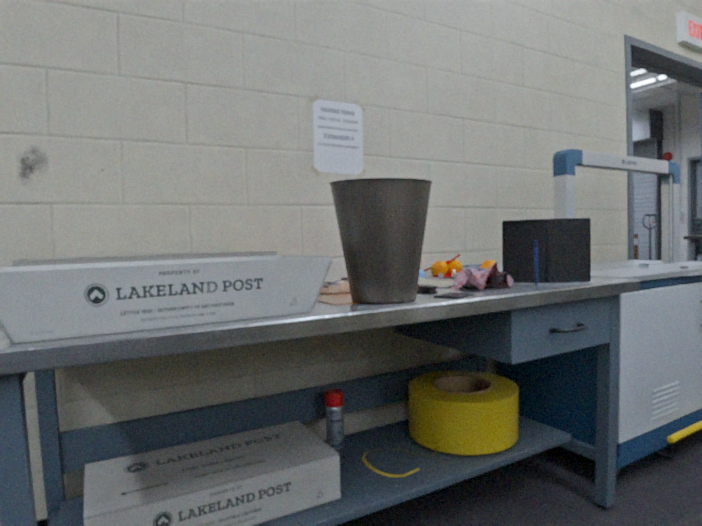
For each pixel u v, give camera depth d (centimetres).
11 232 134.0
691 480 174.1
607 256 271.0
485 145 222.1
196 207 159.4
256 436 145.3
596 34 261.6
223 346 88.2
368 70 190.2
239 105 165.4
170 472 122.5
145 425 144.7
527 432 173.6
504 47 226.6
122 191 148.2
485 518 157.6
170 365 156.8
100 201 145.2
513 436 162.0
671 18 300.9
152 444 145.8
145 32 149.7
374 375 187.1
